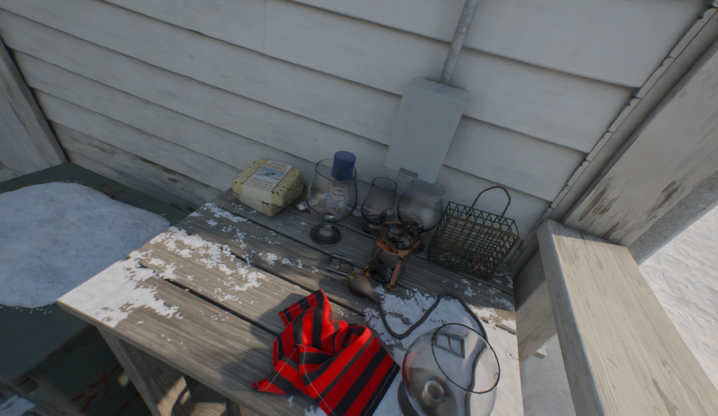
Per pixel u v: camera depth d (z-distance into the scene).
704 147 0.430
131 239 0.716
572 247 0.502
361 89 0.590
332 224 0.644
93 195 0.810
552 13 0.429
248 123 0.729
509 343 0.493
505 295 0.576
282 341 0.414
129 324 0.404
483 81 0.502
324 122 0.646
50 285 0.606
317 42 0.566
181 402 0.717
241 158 0.797
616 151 0.482
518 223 0.610
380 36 0.526
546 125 0.500
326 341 0.421
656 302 0.433
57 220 0.721
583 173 0.515
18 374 0.505
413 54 0.520
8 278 0.592
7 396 0.940
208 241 0.543
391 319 0.486
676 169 0.453
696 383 0.341
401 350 0.447
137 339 0.392
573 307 0.393
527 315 0.592
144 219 0.780
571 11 0.422
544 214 0.577
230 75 0.672
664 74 0.419
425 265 0.600
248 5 0.581
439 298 0.531
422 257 0.618
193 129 0.809
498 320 0.526
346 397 0.381
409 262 0.598
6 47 0.912
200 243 0.534
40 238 0.669
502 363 0.462
